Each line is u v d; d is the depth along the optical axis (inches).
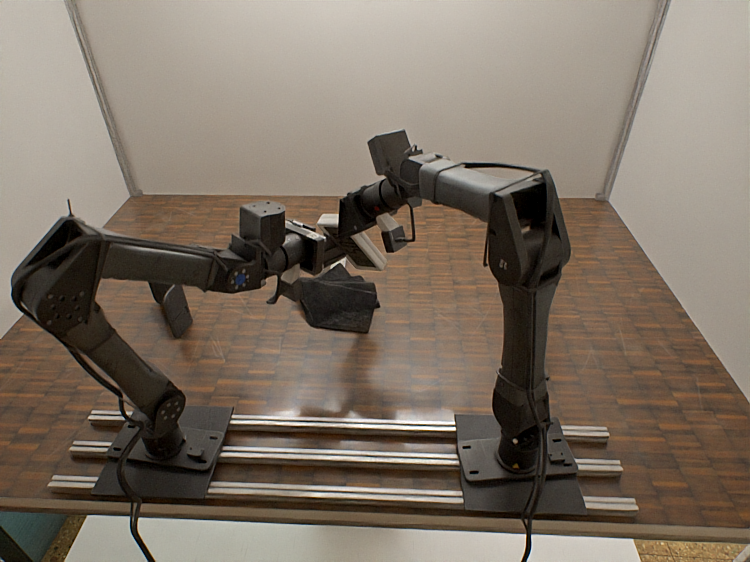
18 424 37.60
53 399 39.45
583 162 61.36
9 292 46.09
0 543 59.28
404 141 34.11
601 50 53.66
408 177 32.18
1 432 37.05
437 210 62.31
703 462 34.02
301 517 32.43
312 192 65.83
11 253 46.24
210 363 42.23
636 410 37.56
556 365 41.32
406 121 59.44
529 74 55.52
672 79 49.36
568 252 25.47
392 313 46.91
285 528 56.35
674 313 46.17
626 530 31.25
